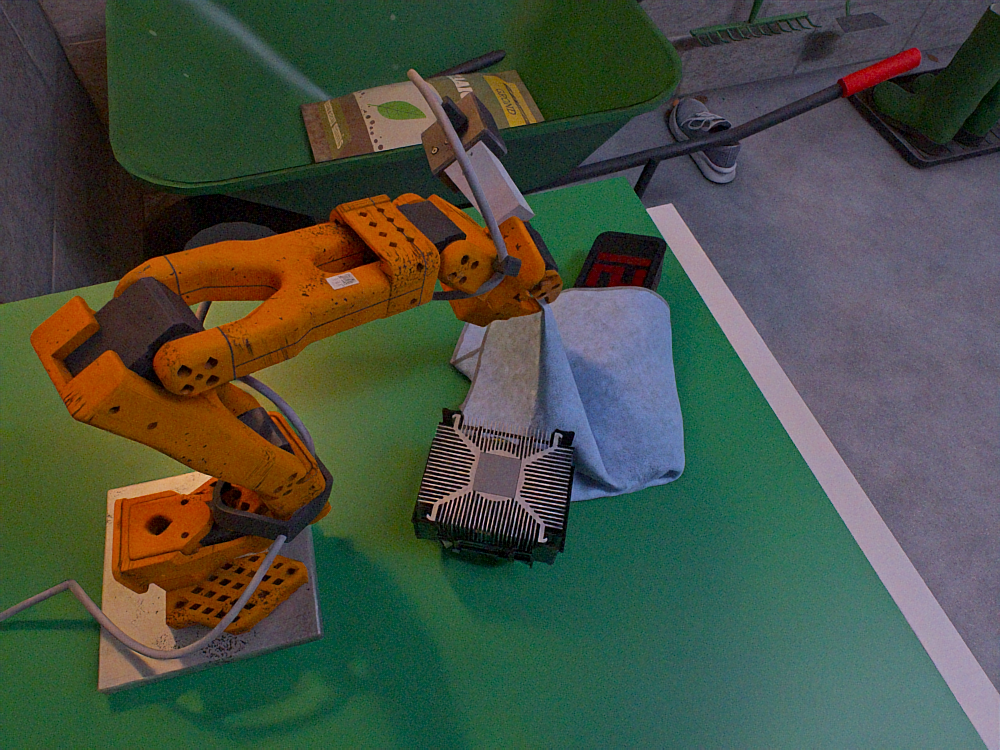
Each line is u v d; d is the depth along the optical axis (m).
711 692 0.423
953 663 0.440
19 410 0.515
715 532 0.481
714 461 0.512
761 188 1.727
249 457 0.304
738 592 0.458
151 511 0.386
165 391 0.255
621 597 0.453
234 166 1.036
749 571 0.466
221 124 1.080
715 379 0.553
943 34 2.062
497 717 0.411
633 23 1.116
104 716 0.404
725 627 0.445
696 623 0.446
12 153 0.955
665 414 0.499
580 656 0.432
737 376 0.555
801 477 0.507
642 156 1.170
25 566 0.451
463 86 1.233
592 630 0.441
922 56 2.086
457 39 1.339
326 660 0.425
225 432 0.288
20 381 0.529
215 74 1.157
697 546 0.475
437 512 0.421
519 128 0.934
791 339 1.463
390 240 0.300
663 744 0.406
